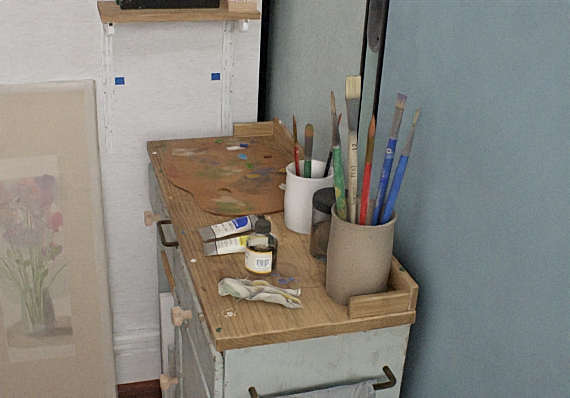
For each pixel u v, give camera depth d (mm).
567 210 731
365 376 1066
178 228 1211
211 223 1233
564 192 734
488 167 865
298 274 1102
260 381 1012
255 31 1738
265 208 1282
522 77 785
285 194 1213
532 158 781
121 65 1680
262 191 1342
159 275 1669
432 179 1002
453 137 938
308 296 1050
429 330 1046
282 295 1014
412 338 1101
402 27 1049
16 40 1587
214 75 1755
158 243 1633
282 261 1134
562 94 723
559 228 746
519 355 832
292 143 1484
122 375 2028
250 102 1813
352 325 1005
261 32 1876
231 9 1552
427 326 1051
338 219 986
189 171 1405
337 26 1454
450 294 979
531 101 774
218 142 1538
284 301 1010
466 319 943
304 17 1640
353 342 1030
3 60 1597
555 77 731
